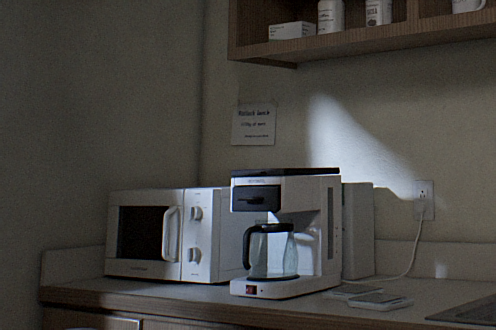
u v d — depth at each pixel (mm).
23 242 2223
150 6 2735
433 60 2333
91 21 2521
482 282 2073
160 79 2726
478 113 2215
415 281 2125
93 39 2518
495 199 2138
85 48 2488
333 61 2551
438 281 2113
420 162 2295
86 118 2454
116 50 2587
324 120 2528
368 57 2473
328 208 2109
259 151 2666
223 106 2804
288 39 2251
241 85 2771
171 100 2754
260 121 2685
